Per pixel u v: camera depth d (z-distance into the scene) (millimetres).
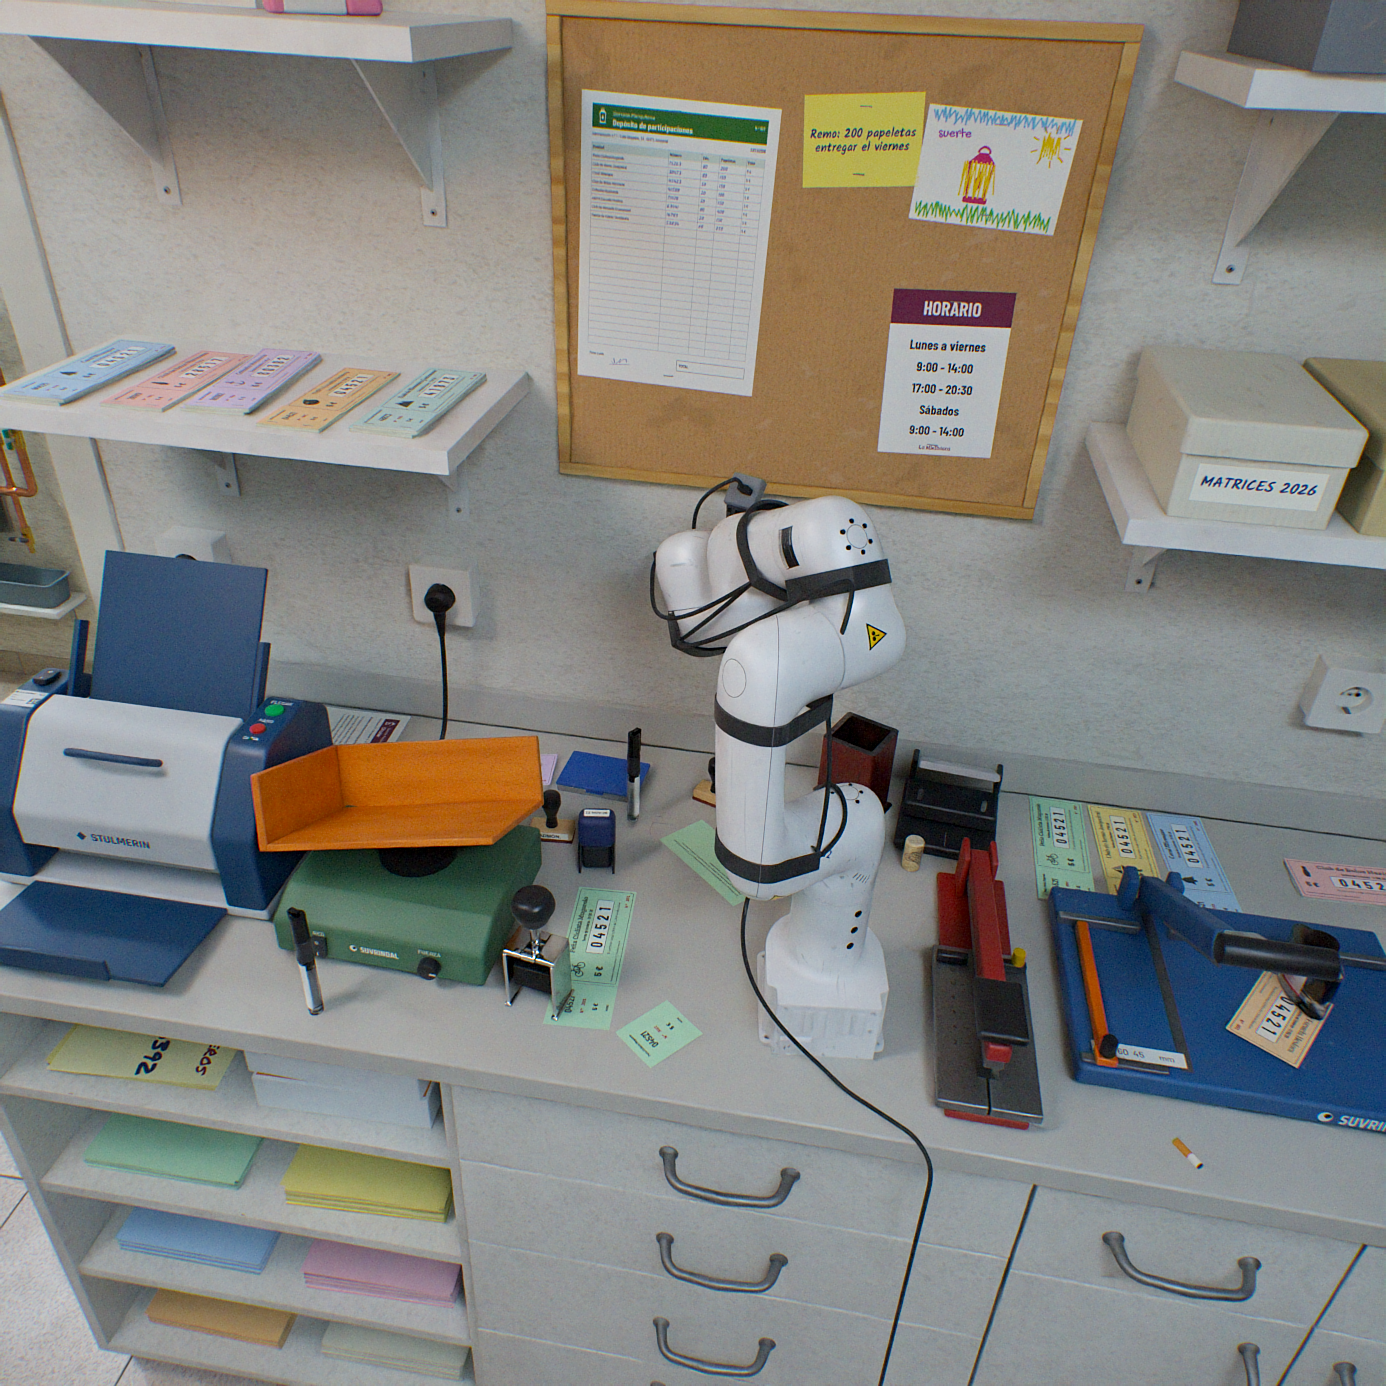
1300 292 1168
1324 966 924
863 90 1127
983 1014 1063
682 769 1555
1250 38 993
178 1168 1455
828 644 923
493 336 1334
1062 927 1273
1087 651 1423
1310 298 1170
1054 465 1304
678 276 1251
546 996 1202
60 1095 1345
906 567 1403
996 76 1102
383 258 1307
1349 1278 1094
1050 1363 1256
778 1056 1147
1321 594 1334
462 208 1262
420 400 1221
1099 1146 1074
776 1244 1226
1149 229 1160
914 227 1185
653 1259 1281
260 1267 1554
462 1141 1222
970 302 1215
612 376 1324
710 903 1332
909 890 1365
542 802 1304
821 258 1217
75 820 1236
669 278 1254
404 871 1237
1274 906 1368
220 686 1305
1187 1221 1091
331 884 1228
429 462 1126
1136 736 1477
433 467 1128
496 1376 1485
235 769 1220
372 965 1230
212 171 1287
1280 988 1208
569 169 1212
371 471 1456
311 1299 1532
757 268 1233
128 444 1496
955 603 1418
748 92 1145
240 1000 1183
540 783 1301
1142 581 1357
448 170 1243
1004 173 1145
